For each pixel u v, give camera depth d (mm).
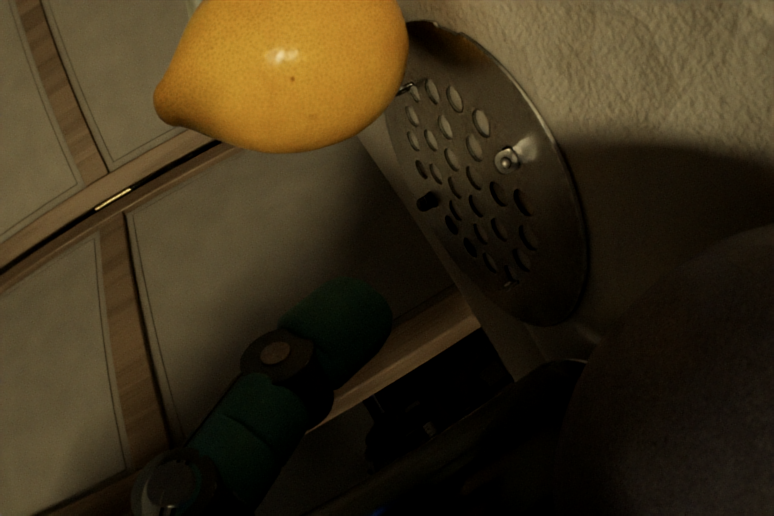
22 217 597
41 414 412
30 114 585
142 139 641
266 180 590
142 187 631
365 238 487
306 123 116
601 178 96
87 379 433
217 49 105
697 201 74
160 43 632
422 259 453
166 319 468
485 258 174
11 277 569
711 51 56
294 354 95
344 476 5270
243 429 82
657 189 82
